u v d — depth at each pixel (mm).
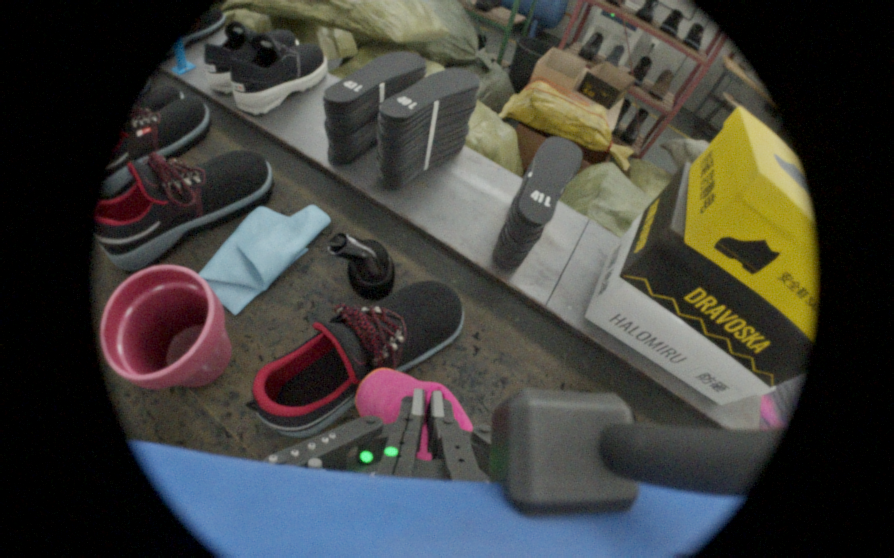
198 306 391
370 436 142
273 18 1212
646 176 1704
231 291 459
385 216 601
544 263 620
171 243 458
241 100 643
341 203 596
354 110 565
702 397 535
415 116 531
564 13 3068
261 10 998
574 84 1520
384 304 427
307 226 526
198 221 477
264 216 528
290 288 488
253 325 447
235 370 410
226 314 446
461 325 475
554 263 626
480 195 684
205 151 598
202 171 470
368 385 308
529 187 519
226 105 667
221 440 363
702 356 476
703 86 3071
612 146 1407
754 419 531
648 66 1839
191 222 469
